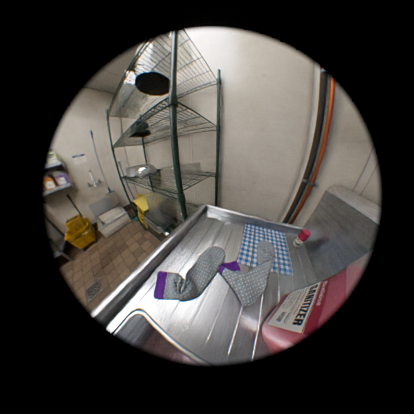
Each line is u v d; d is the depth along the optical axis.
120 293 0.095
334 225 0.137
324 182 0.233
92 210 0.959
